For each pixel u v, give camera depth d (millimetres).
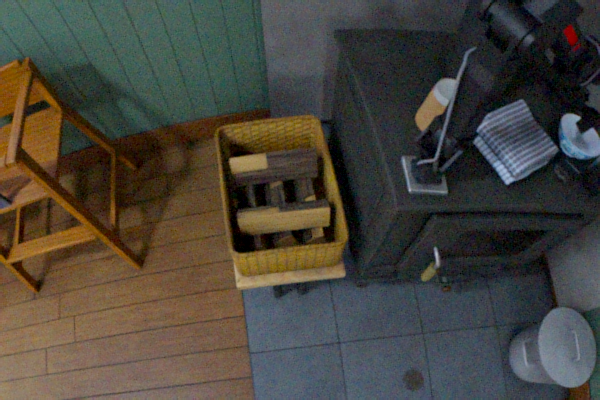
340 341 1338
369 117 692
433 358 1288
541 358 996
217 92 1204
